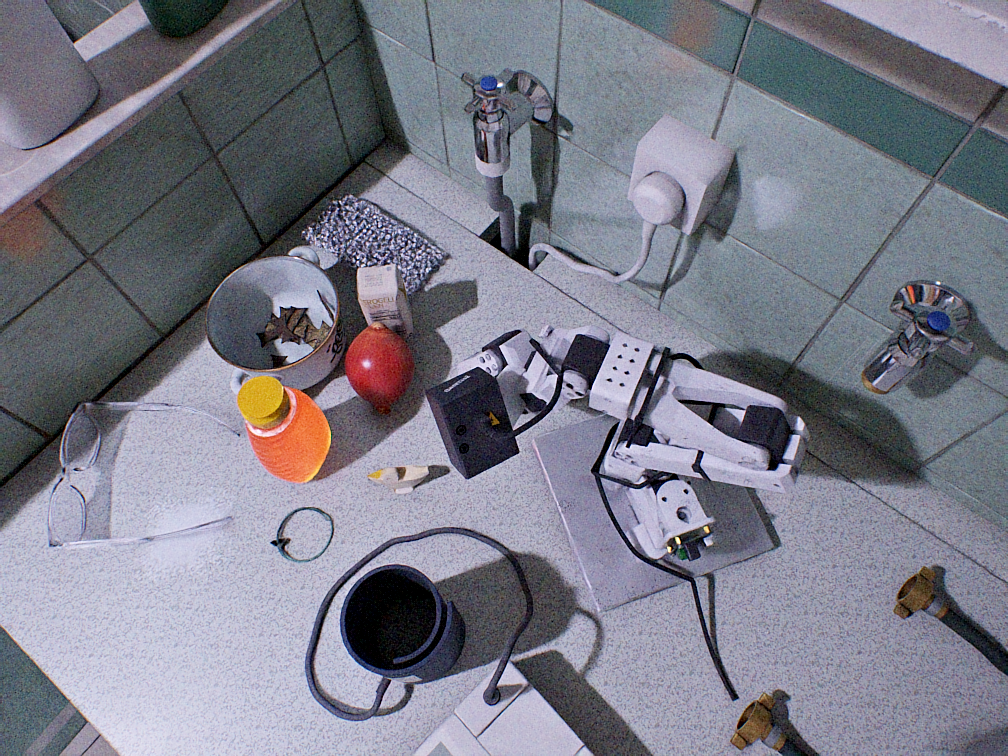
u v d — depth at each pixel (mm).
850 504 722
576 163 716
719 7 489
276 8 677
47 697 1492
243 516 727
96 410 777
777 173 562
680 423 507
